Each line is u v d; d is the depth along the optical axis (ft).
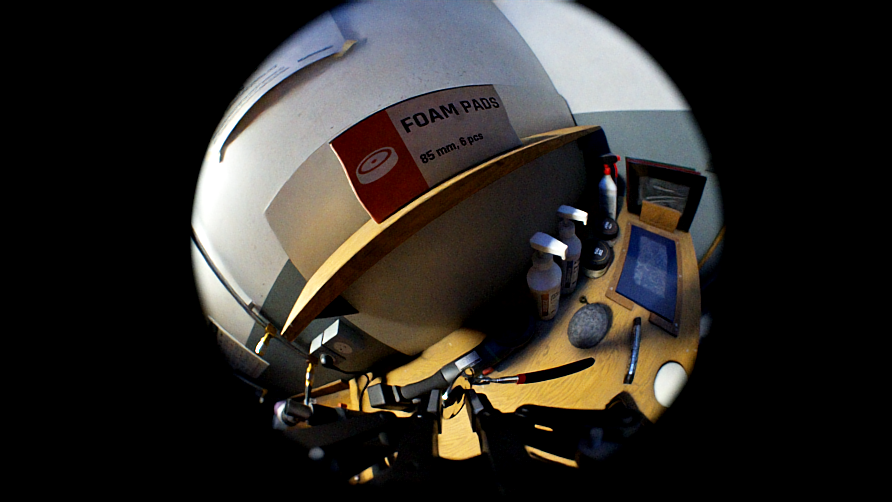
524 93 0.802
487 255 1.095
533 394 0.490
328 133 0.456
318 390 0.633
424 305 0.982
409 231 0.363
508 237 1.140
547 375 0.297
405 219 0.350
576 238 0.746
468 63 0.592
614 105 0.530
